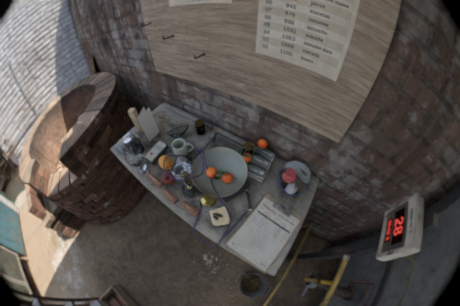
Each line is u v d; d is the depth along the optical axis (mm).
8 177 1370
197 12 515
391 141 422
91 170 962
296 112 620
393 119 373
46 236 1084
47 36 947
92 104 999
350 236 1015
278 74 551
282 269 1188
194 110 1081
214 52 634
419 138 314
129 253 1245
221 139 986
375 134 461
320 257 709
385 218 333
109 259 1164
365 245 404
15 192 1306
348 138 562
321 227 1190
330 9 282
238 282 1138
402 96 304
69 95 1268
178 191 795
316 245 1292
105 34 1021
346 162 640
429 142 278
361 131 500
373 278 436
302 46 423
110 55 1249
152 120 940
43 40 916
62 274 842
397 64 259
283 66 516
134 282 1062
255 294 988
